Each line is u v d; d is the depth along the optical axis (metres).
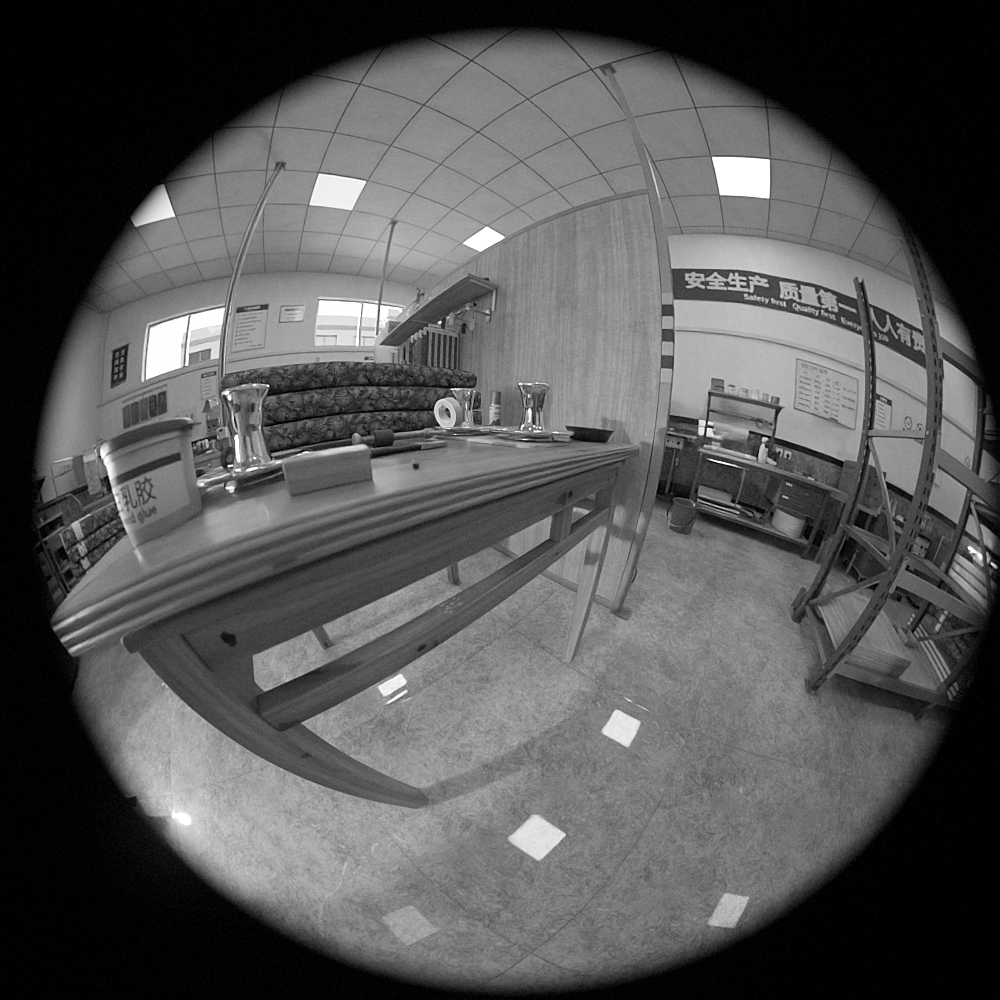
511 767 0.430
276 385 0.334
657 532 1.853
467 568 1.333
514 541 1.388
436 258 2.624
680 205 0.916
